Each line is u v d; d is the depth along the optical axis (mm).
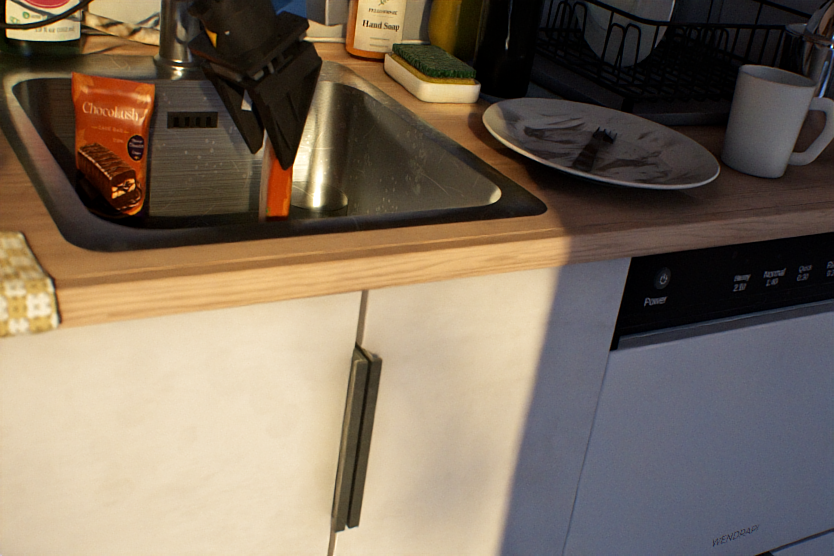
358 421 824
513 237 859
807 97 1097
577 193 986
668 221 959
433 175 1056
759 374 1153
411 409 881
